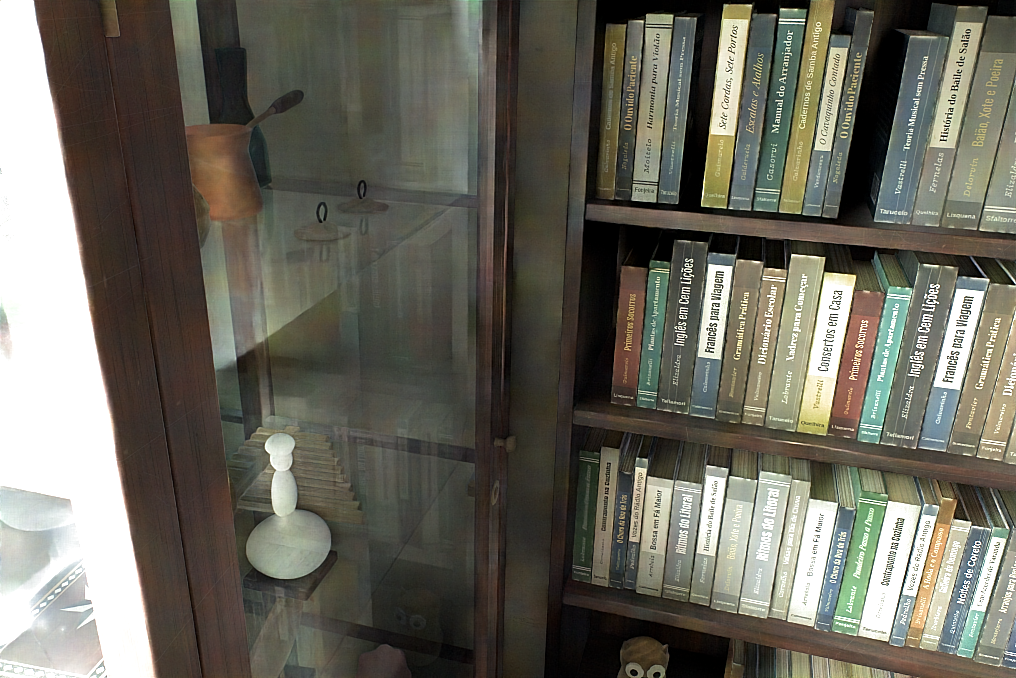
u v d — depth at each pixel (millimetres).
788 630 1192
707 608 1230
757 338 1068
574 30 1282
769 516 1151
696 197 1069
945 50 896
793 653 1317
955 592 1122
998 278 994
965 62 895
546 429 1550
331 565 887
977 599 1116
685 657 1594
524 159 1376
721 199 1017
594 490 1214
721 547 1188
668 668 1568
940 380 1026
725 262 1044
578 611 1459
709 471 1155
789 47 939
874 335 1028
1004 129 905
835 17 1157
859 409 1067
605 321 1329
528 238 1424
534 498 1613
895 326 1013
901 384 1038
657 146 1015
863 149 1208
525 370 1517
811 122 962
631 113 1010
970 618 1129
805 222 970
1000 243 921
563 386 1128
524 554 1668
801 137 971
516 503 1628
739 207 1014
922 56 904
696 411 1128
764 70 952
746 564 1188
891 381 1038
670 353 1110
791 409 1087
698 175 1190
